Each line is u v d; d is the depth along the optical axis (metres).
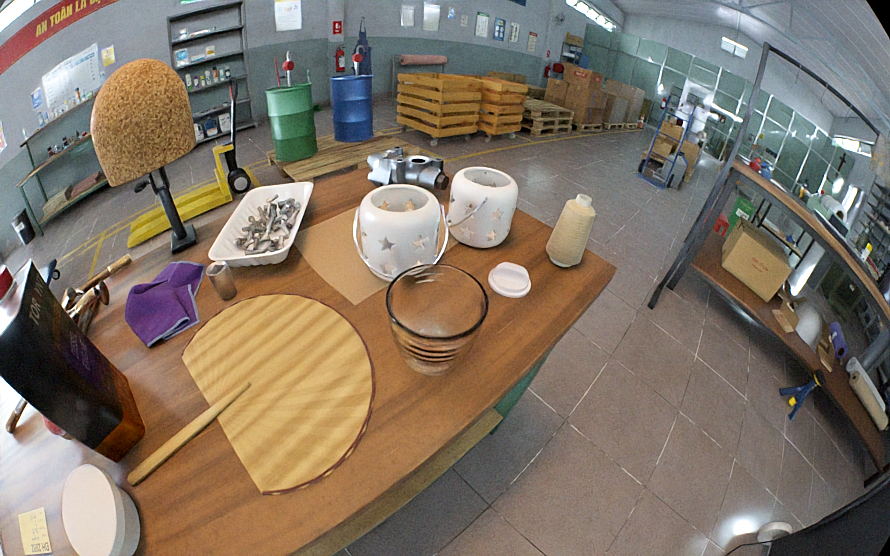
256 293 0.357
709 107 5.914
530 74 7.415
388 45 4.508
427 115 2.789
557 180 2.609
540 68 7.497
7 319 0.061
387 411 0.265
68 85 1.277
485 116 3.039
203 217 1.821
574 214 0.380
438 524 0.728
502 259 0.442
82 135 1.732
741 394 1.023
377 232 0.332
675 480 0.778
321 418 0.251
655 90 7.055
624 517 0.711
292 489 0.199
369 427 0.252
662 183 3.186
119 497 0.122
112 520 0.100
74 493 0.094
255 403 0.250
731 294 1.255
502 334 0.341
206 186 2.019
